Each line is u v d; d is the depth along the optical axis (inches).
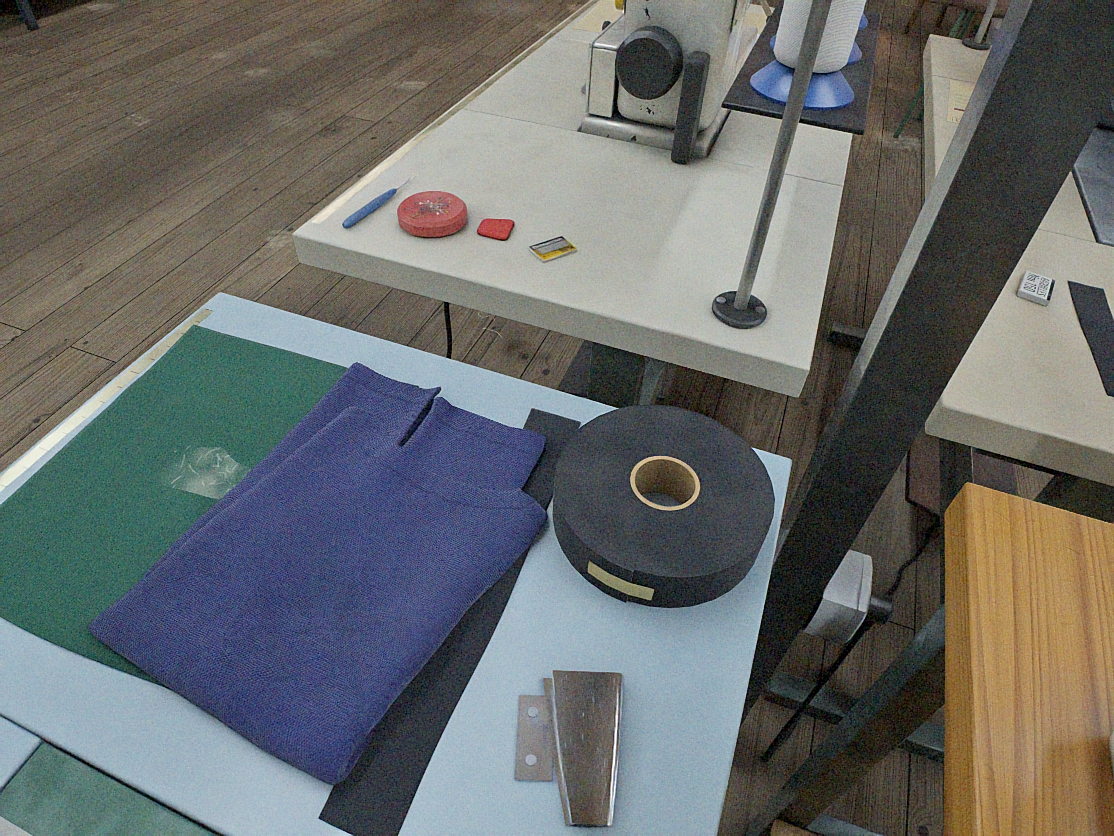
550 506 20.92
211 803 14.89
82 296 75.34
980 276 18.10
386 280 30.70
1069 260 32.05
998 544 18.62
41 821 14.36
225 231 85.37
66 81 117.57
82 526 19.66
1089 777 14.41
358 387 23.67
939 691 22.98
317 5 150.74
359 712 15.60
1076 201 36.31
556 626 18.21
